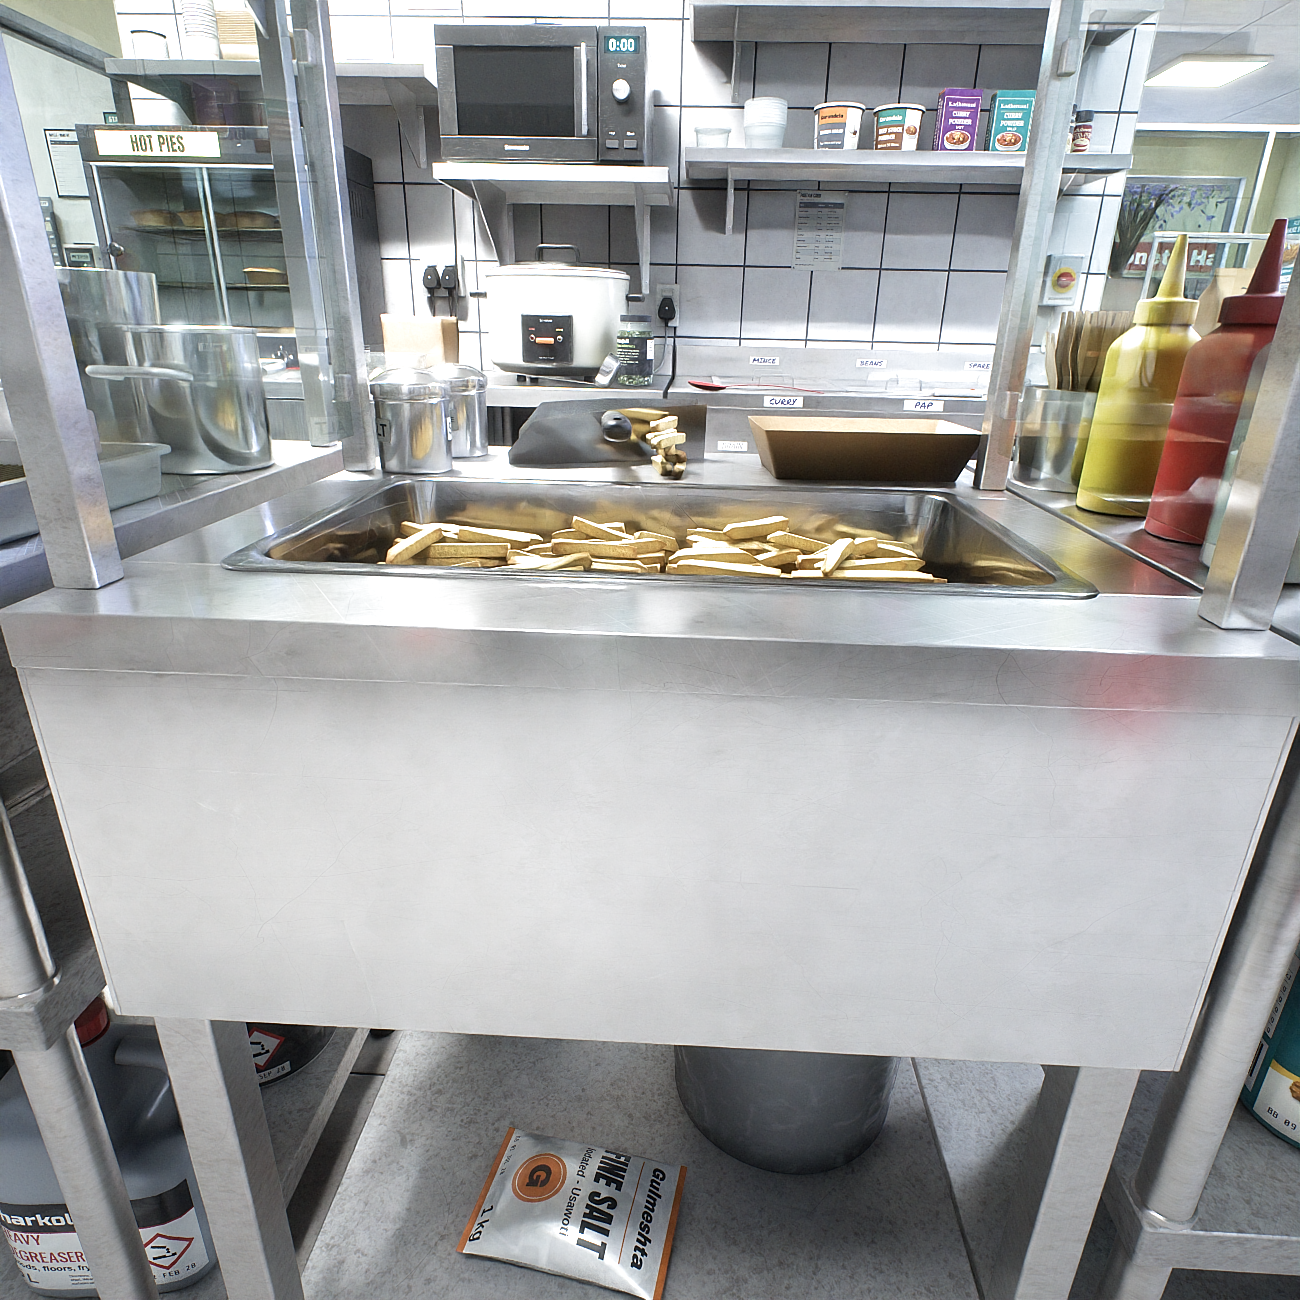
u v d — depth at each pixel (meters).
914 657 0.405
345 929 0.487
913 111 2.151
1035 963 0.473
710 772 0.437
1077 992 0.479
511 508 0.782
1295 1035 0.621
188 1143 0.582
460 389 0.895
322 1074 1.072
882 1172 0.889
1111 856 0.444
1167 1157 0.569
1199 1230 0.580
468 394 0.902
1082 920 0.461
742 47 2.265
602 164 2.055
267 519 0.620
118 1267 0.675
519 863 0.464
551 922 0.478
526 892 0.471
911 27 2.210
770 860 0.455
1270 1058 0.642
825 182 2.375
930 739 0.424
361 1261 0.794
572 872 0.464
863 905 0.464
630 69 1.945
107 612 0.420
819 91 2.294
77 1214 0.645
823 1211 0.848
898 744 0.426
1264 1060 0.648
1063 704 0.411
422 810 0.454
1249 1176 0.618
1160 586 0.505
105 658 0.426
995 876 0.453
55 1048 0.592
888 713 0.419
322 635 0.416
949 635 0.415
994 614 0.447
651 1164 0.861
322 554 0.607
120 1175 0.667
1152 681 0.404
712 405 1.955
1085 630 0.426
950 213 2.389
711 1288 0.778
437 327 2.187
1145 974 0.472
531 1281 0.780
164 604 0.433
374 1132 0.920
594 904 0.472
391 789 0.450
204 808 0.460
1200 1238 0.579
